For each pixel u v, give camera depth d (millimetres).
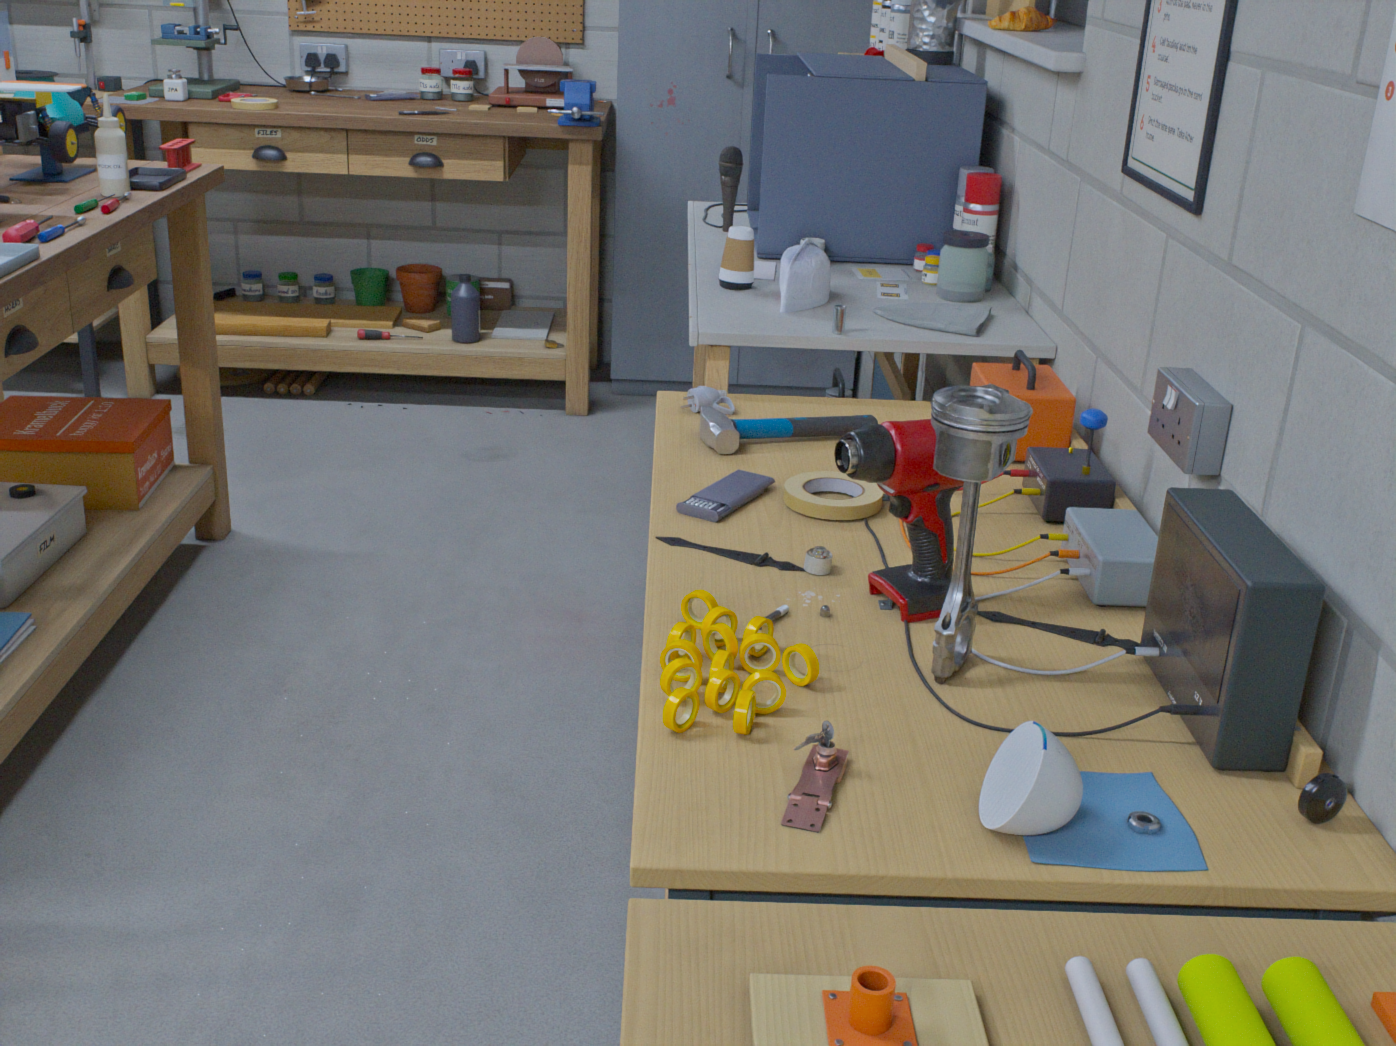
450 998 2152
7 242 2516
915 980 1061
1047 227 2516
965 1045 1001
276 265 5109
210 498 3562
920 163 2871
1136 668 1557
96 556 3048
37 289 2523
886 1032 1005
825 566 1740
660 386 4897
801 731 1405
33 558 2908
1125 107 2106
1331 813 1292
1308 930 1155
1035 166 2614
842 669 1526
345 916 2316
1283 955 1125
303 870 2421
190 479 3474
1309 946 1137
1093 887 1205
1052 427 2119
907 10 3547
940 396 1424
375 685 3004
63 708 2866
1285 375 1527
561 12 4788
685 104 4533
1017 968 1097
